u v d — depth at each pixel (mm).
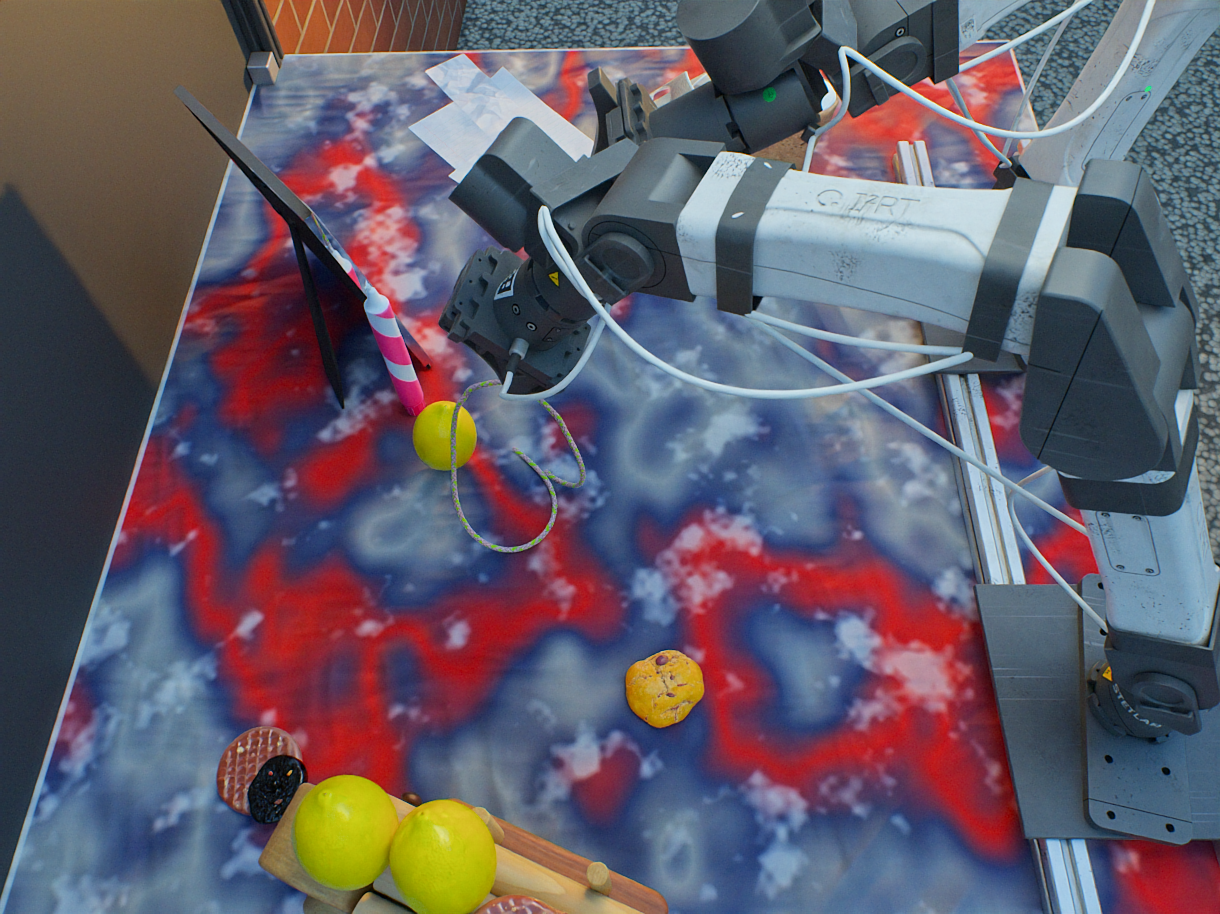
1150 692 609
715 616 797
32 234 742
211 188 1055
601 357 939
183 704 773
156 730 762
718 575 816
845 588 806
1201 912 672
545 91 1146
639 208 489
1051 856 666
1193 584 529
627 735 748
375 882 554
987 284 409
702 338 947
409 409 899
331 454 891
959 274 422
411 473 878
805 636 785
